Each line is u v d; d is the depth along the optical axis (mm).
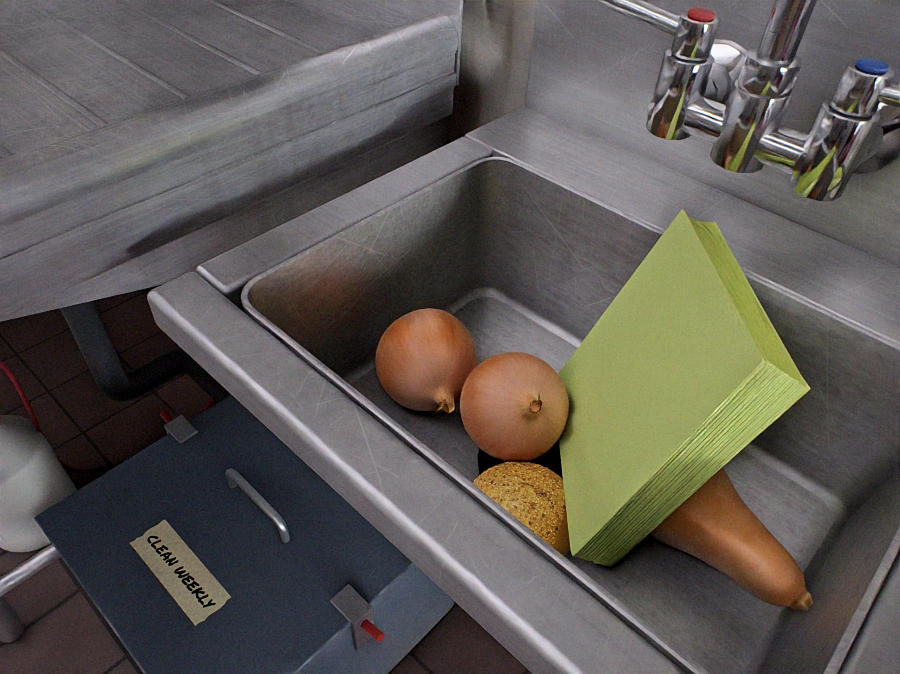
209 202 485
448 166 529
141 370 1193
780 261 456
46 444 1151
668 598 421
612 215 496
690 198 509
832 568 397
